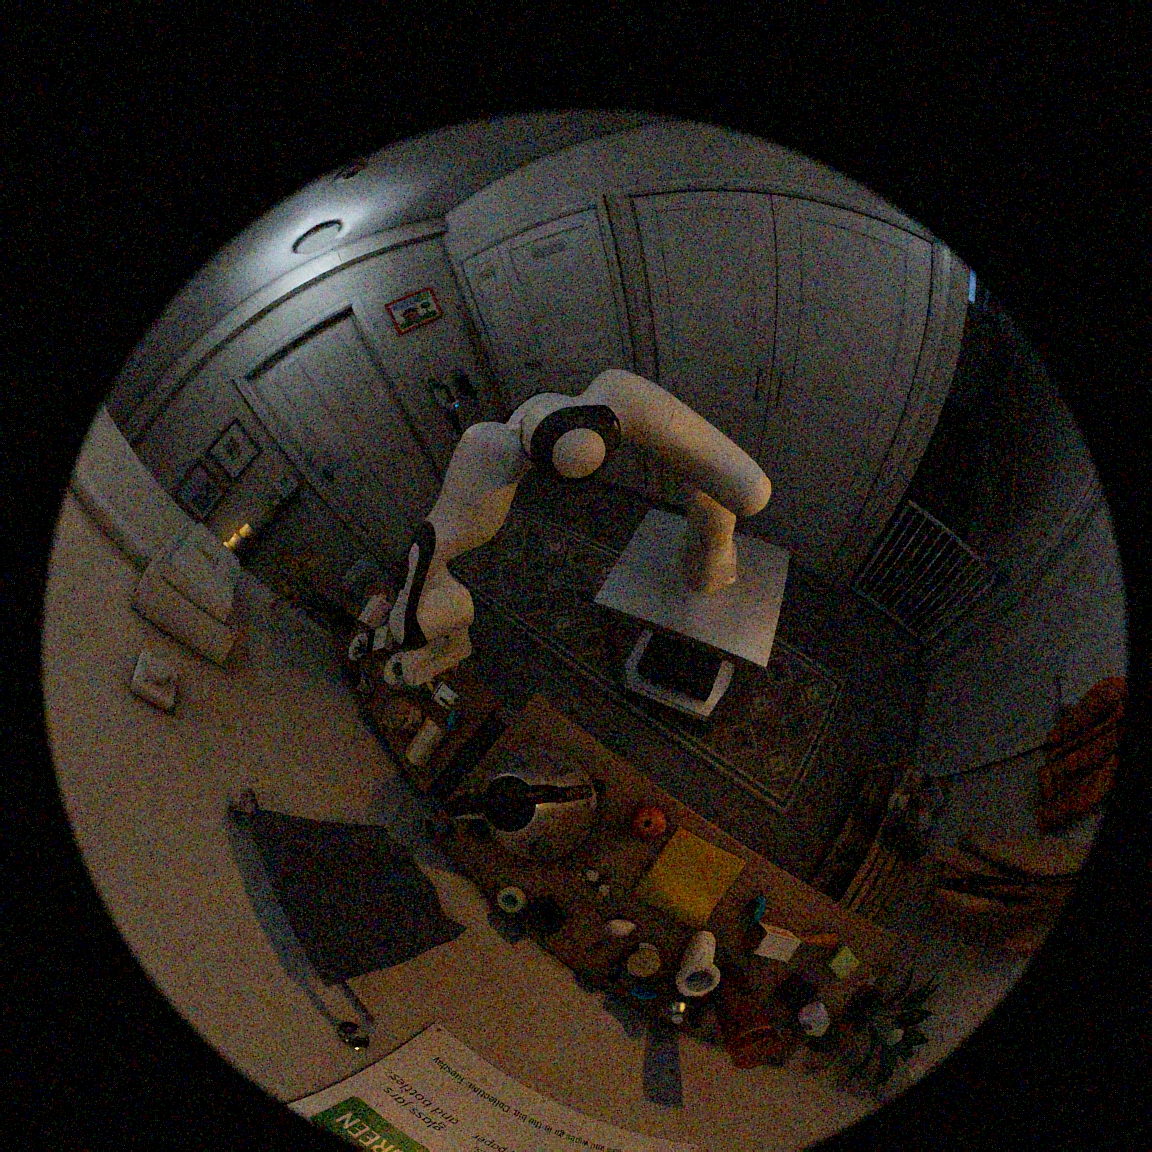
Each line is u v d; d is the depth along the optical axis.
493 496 0.387
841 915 0.340
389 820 0.505
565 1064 0.159
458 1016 0.182
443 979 0.235
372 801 0.512
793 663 1.386
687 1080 0.143
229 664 0.359
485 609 1.890
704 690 1.180
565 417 0.295
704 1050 0.231
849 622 1.406
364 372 1.142
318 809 0.354
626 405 0.332
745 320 0.684
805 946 0.332
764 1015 0.183
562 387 1.631
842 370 0.599
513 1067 0.129
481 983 0.266
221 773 0.207
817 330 0.523
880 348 0.390
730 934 0.394
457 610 0.561
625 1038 0.248
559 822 0.448
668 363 1.104
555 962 0.412
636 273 0.684
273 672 0.510
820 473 1.077
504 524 2.223
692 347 0.955
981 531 0.697
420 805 0.661
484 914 0.445
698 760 1.295
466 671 0.818
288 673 0.575
